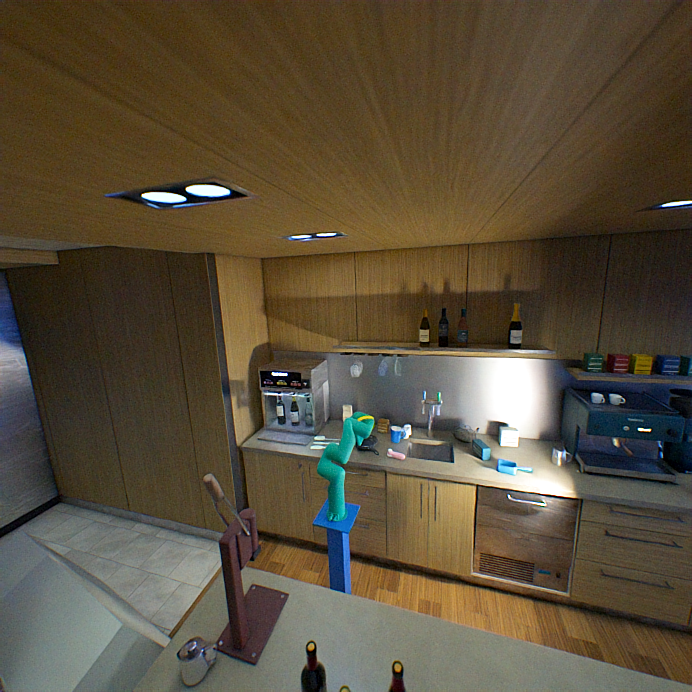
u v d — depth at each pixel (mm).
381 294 2676
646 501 1799
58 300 2783
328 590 1357
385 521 2355
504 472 2100
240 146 551
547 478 2035
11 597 1554
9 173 630
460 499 2145
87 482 3183
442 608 2151
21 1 261
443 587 2296
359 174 722
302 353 2998
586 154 656
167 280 2387
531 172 759
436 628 1194
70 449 3158
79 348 2825
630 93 435
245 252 2369
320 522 1799
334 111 449
